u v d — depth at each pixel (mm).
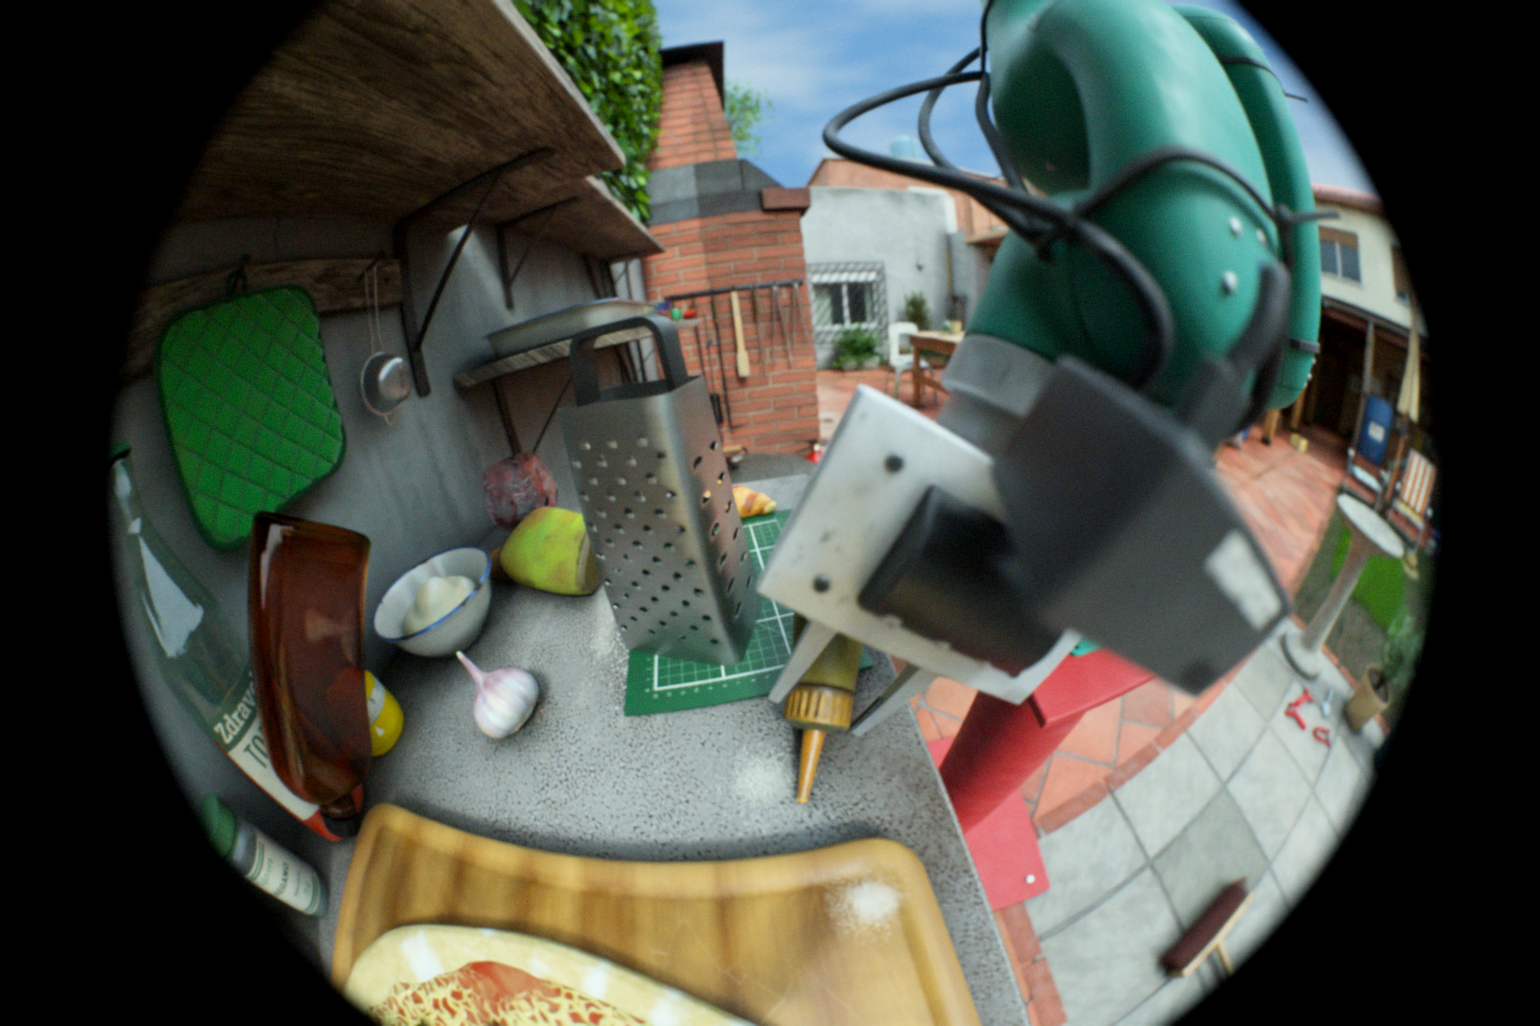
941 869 111
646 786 172
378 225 219
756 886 106
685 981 58
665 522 213
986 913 80
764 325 1903
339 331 203
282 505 123
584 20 432
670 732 208
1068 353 89
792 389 2063
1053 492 50
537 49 110
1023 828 552
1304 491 1117
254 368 85
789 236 1707
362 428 254
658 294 1768
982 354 111
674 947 74
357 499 243
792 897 100
